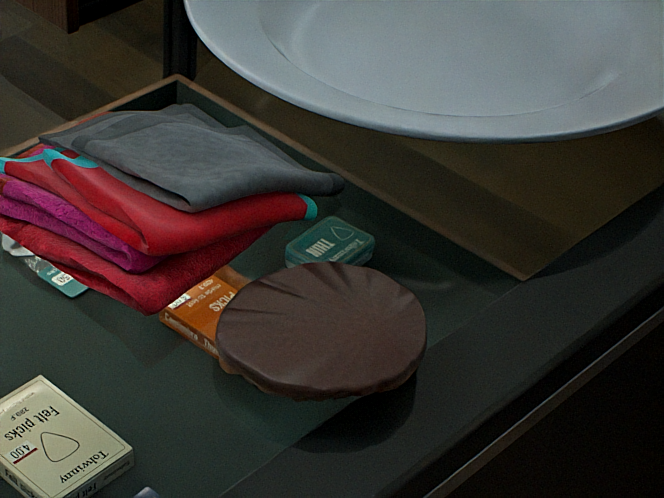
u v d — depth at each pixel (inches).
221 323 18.92
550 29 26.49
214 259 20.32
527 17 26.87
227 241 20.63
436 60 25.43
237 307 19.21
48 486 29.05
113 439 30.22
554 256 82.87
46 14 26.83
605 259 21.77
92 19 26.94
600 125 21.27
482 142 21.02
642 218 22.69
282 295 19.40
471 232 84.66
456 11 27.02
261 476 17.80
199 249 20.31
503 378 19.45
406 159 91.11
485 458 19.70
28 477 29.24
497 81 24.86
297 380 17.83
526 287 21.14
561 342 20.11
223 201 20.12
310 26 26.38
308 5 26.91
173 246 19.32
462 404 19.00
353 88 24.54
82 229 20.08
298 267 19.96
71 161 21.02
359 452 18.20
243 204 20.58
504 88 24.66
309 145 92.19
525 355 19.86
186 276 19.90
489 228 85.04
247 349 18.41
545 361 19.77
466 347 19.97
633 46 24.47
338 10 26.94
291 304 19.22
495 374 19.51
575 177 89.83
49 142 22.17
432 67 25.22
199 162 21.05
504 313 20.62
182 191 19.89
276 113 95.39
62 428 30.45
